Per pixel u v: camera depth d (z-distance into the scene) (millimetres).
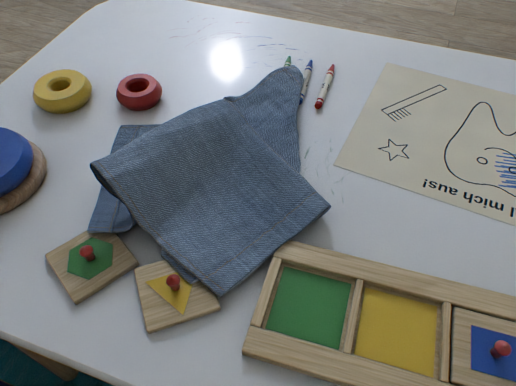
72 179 454
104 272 377
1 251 400
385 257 392
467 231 408
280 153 456
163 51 598
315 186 445
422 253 394
